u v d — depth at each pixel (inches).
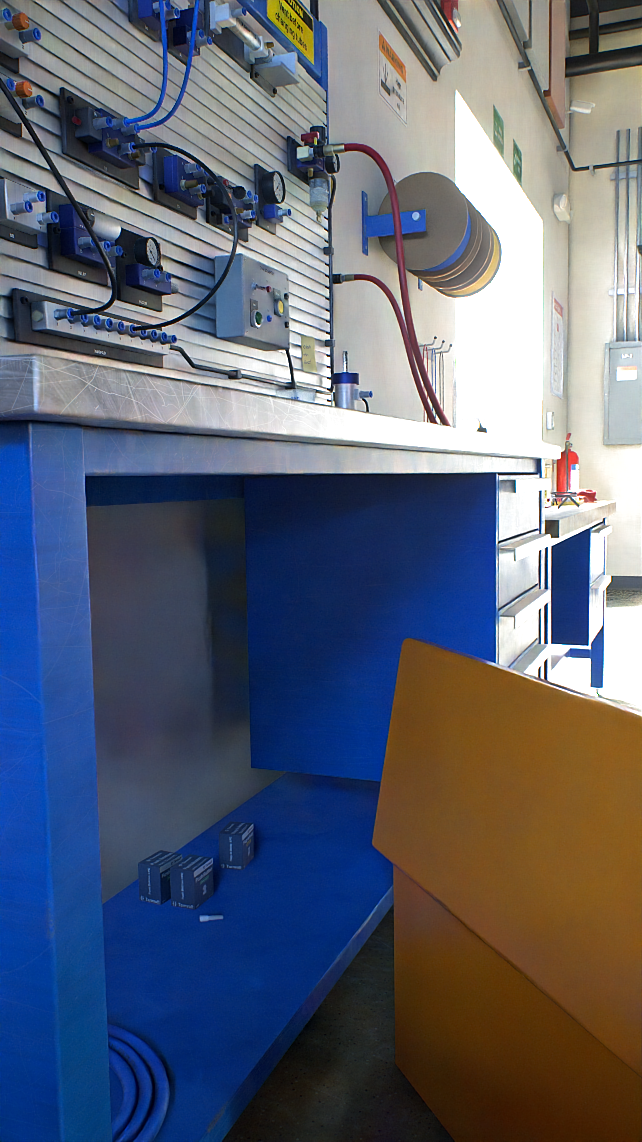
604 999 34.76
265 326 67.96
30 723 20.93
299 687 73.11
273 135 73.62
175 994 49.02
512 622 72.68
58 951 21.50
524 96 207.07
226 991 49.23
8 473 20.49
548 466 108.96
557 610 127.11
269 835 70.66
